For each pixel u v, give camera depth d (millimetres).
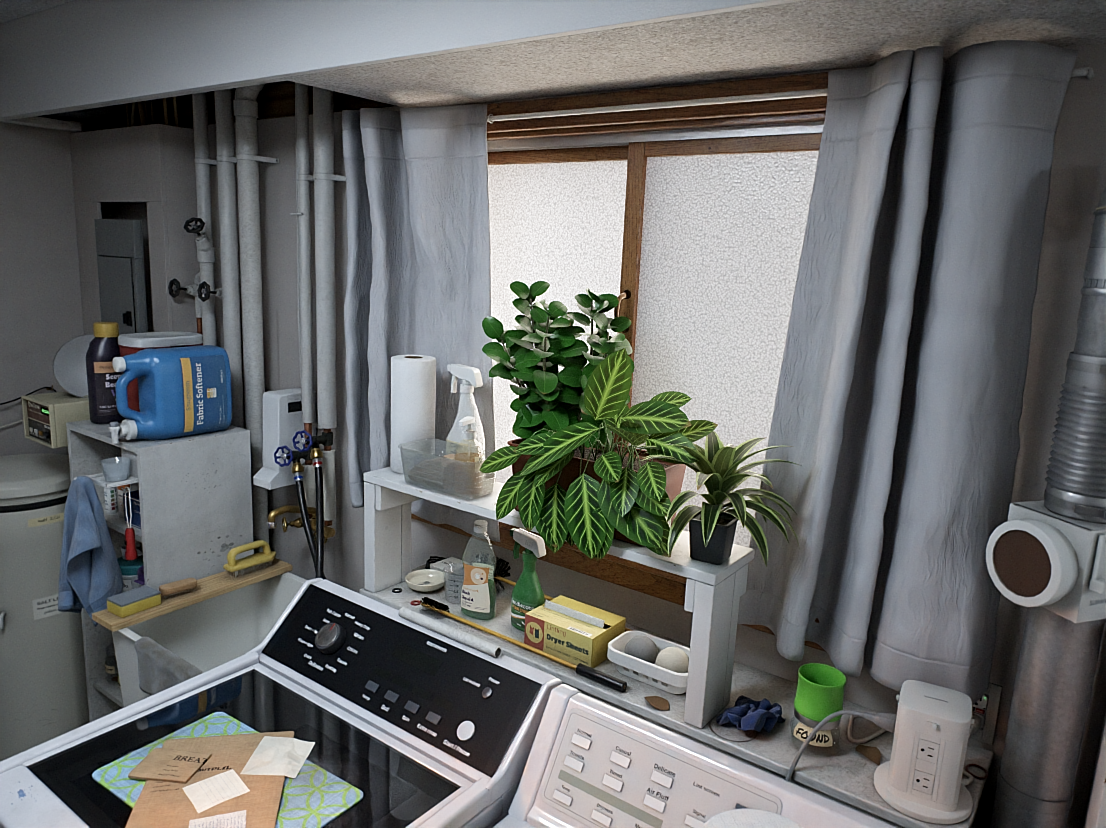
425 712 1464
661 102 1606
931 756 1243
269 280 2519
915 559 1341
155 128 2546
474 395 1987
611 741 1286
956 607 1339
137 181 2654
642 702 1540
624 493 1435
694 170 1677
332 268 2230
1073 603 1153
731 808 1161
